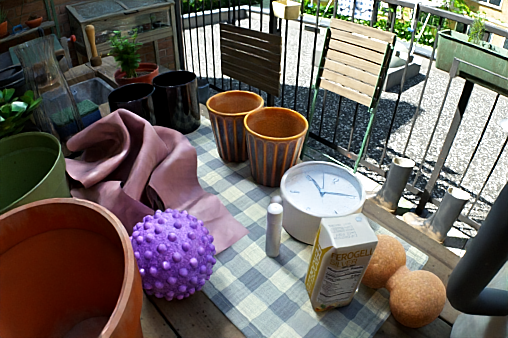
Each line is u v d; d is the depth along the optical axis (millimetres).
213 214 380
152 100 467
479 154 2145
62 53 821
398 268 279
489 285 223
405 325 259
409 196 1751
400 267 280
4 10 1611
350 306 295
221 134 447
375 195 1636
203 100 2531
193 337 269
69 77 814
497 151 2196
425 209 1664
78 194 363
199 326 278
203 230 286
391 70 2934
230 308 293
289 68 3391
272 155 391
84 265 239
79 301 255
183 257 257
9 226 200
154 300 298
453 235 1501
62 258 232
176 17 2538
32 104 361
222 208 387
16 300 205
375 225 383
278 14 1615
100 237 224
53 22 1766
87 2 1972
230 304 297
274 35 1734
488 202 1710
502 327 181
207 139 533
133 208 330
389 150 2132
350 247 231
